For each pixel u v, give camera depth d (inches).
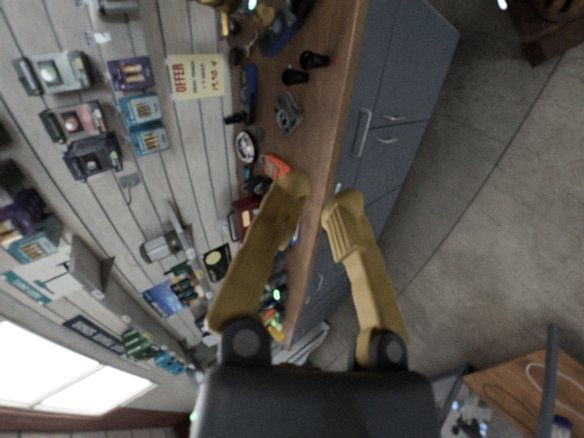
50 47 15.49
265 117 27.91
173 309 53.38
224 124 35.16
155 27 20.68
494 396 40.48
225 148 38.41
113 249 33.48
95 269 29.70
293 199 4.49
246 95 26.82
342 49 15.33
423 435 2.04
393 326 3.52
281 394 1.98
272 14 14.37
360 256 4.35
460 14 27.04
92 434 61.53
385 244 63.11
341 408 2.04
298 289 41.34
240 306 2.95
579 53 18.24
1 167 15.94
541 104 24.11
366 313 3.90
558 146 24.25
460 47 29.48
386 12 15.50
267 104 26.39
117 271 36.21
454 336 52.42
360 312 4.09
